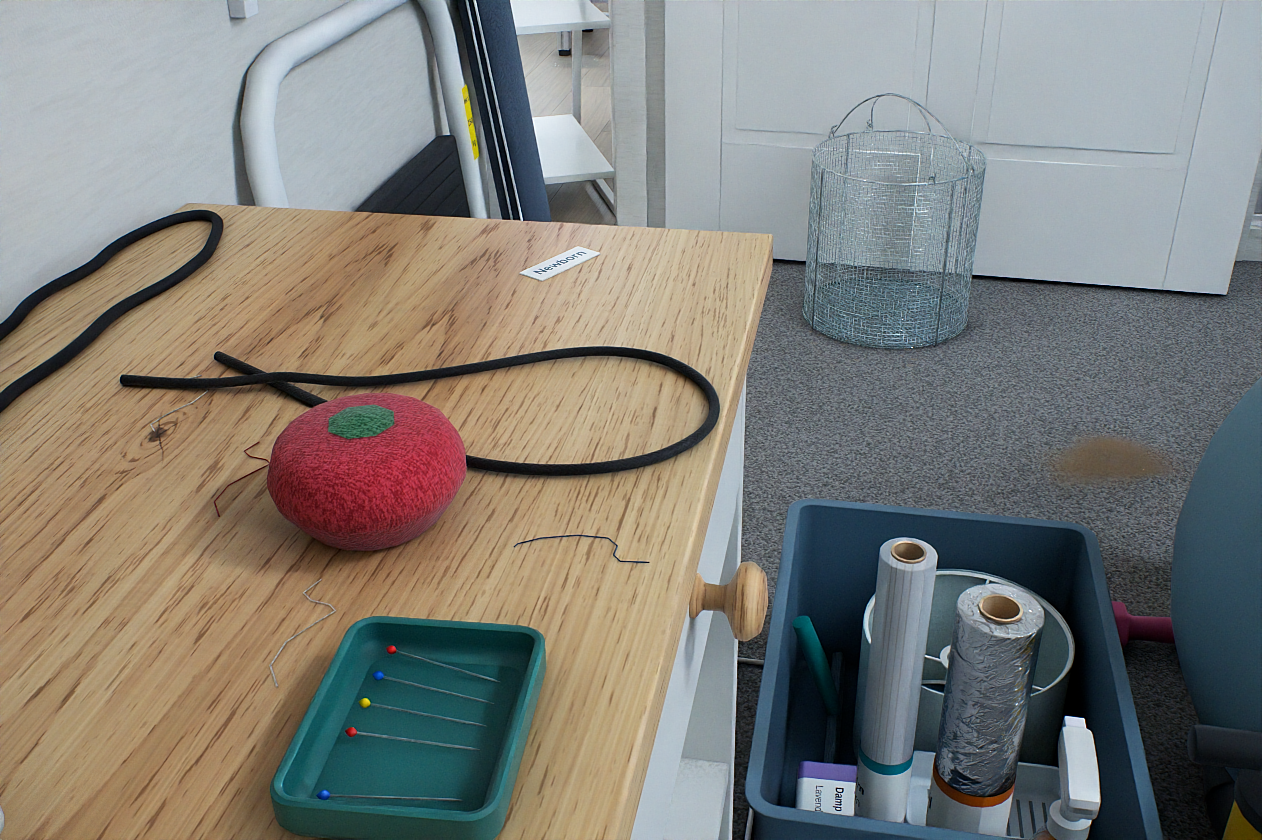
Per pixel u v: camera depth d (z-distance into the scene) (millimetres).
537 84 3820
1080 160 2299
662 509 444
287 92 895
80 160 668
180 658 378
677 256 648
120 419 509
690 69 2398
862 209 2447
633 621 389
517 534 432
